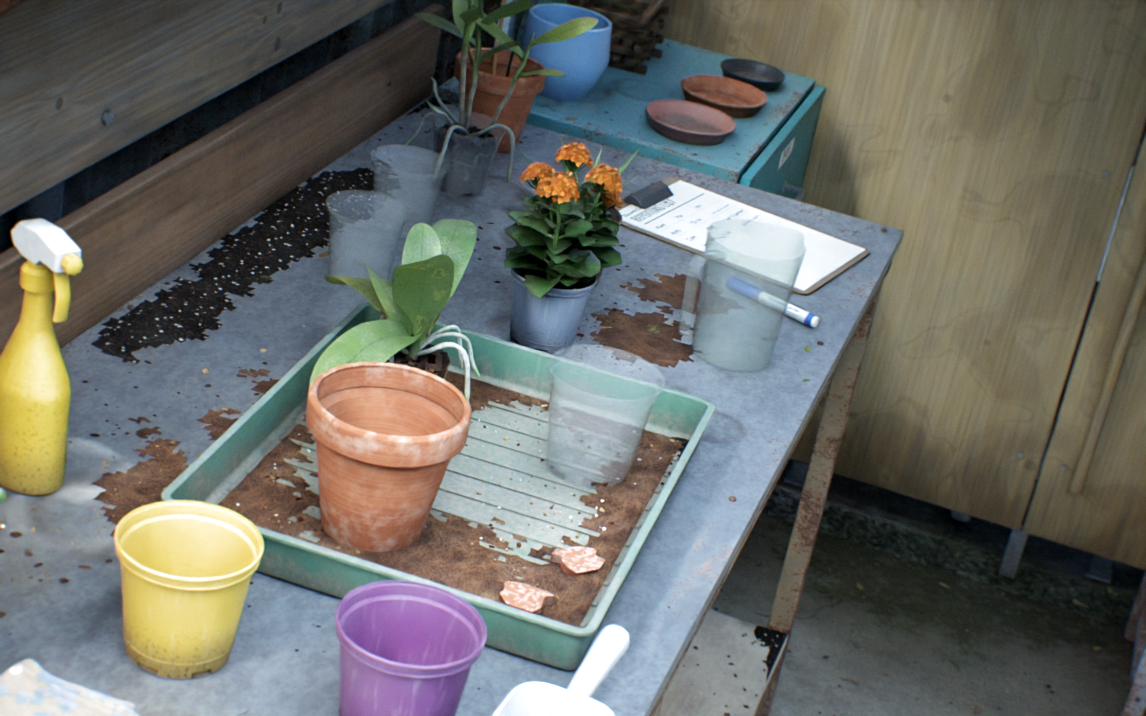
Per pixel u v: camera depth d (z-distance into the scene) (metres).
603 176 2.281
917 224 3.682
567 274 2.297
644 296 2.559
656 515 1.967
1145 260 3.506
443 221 2.213
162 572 1.737
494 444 2.135
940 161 3.628
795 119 3.334
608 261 2.338
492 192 2.785
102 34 2.110
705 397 2.334
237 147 2.453
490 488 2.052
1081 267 3.616
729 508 2.111
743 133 3.198
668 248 2.717
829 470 3.056
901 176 3.660
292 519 1.933
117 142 2.212
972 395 3.765
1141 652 3.318
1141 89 3.475
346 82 2.737
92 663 1.684
